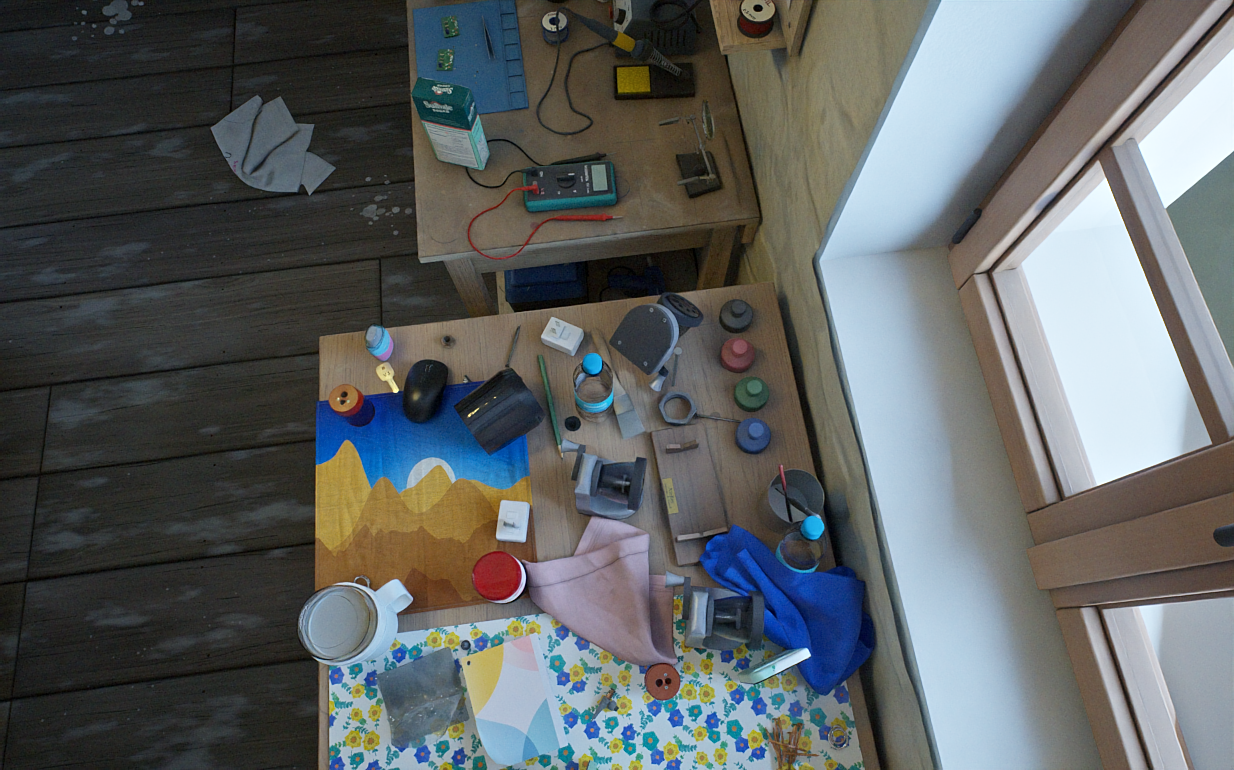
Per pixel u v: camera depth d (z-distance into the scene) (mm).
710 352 1219
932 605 944
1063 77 785
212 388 2109
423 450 1168
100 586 1934
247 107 2421
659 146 1410
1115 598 791
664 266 2033
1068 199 831
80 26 2538
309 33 2522
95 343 2157
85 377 2123
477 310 1613
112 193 2322
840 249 1079
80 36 2525
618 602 1071
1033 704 905
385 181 2328
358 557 1115
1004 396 958
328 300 2196
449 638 1076
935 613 941
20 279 2226
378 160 2353
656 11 1397
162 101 2434
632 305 1248
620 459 1162
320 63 2479
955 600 946
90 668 1869
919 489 992
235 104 2429
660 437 1161
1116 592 788
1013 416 943
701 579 1102
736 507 1136
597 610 1072
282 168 2341
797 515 1128
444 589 1099
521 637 1075
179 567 1948
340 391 1122
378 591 1011
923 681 915
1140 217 717
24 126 2407
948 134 853
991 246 944
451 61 1475
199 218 2289
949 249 1104
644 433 1176
